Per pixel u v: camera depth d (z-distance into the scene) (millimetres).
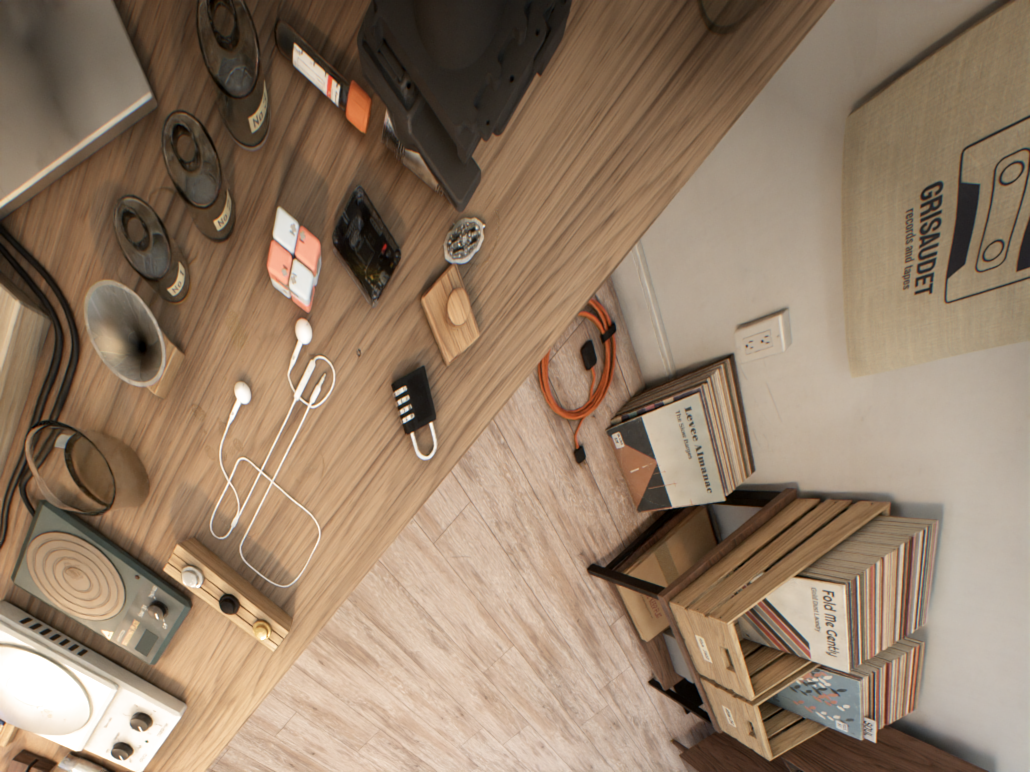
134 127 303
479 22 209
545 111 326
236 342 383
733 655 1026
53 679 504
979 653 911
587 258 383
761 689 1116
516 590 1457
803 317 736
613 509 1327
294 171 326
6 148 293
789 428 899
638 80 324
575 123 332
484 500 1250
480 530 1305
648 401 1051
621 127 337
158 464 432
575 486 1264
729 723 1382
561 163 344
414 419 429
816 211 627
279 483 459
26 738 619
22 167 299
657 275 896
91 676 517
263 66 295
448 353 400
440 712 1767
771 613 1041
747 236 719
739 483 1059
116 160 310
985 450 664
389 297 379
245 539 491
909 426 723
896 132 500
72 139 295
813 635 980
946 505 762
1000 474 670
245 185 327
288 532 493
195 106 301
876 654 956
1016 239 481
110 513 453
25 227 324
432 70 228
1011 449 639
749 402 931
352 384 415
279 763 1813
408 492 485
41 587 466
